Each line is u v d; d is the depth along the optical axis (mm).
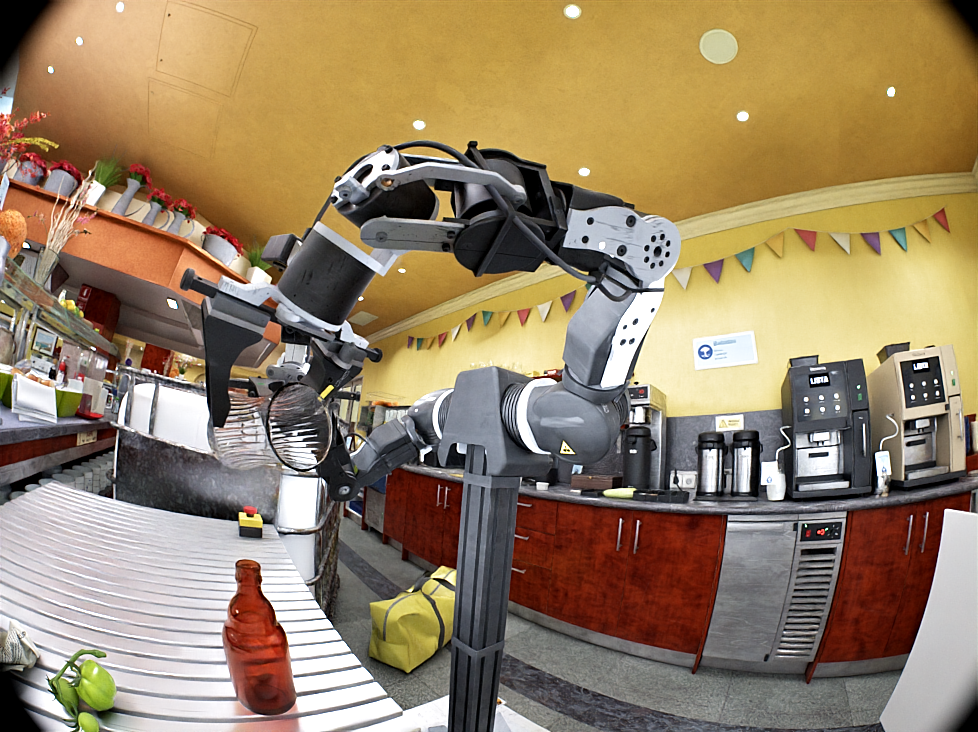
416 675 1023
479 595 404
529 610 1714
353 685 264
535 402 398
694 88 1095
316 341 232
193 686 133
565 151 1734
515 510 472
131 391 709
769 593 882
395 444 546
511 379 473
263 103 1223
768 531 967
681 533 1256
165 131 1102
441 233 197
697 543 1189
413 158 203
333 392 248
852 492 784
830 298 1371
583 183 1988
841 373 931
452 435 489
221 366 157
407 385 4400
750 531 1023
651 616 1201
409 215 193
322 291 179
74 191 820
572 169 1876
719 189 1746
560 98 1358
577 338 330
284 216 2368
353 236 2740
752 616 890
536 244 192
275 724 146
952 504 345
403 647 1067
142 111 836
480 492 454
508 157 215
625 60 1054
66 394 511
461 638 403
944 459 471
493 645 397
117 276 2051
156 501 673
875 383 963
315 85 1201
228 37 695
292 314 171
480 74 1245
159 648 151
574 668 1150
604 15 835
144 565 292
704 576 1112
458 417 489
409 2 809
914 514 498
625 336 300
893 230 981
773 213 1684
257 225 2444
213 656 200
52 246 463
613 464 2223
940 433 527
